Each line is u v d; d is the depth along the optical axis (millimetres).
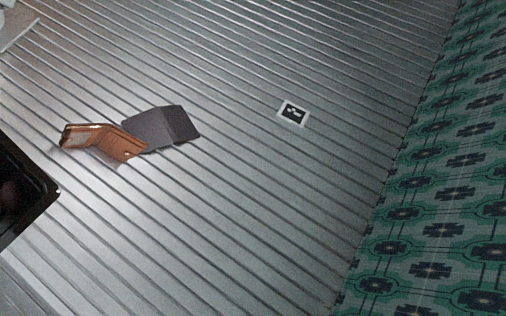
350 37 599
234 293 417
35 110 566
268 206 466
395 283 362
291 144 510
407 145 486
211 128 529
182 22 641
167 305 415
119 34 637
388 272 377
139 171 504
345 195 466
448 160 414
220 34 621
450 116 459
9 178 463
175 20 645
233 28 626
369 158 490
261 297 413
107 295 425
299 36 607
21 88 597
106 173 504
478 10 566
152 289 425
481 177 366
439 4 623
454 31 579
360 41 598
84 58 614
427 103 512
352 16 622
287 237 446
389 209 435
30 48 634
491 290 291
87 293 427
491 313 280
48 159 521
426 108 506
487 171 365
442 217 370
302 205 463
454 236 346
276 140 512
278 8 643
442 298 317
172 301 427
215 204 471
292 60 586
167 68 591
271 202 468
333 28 613
